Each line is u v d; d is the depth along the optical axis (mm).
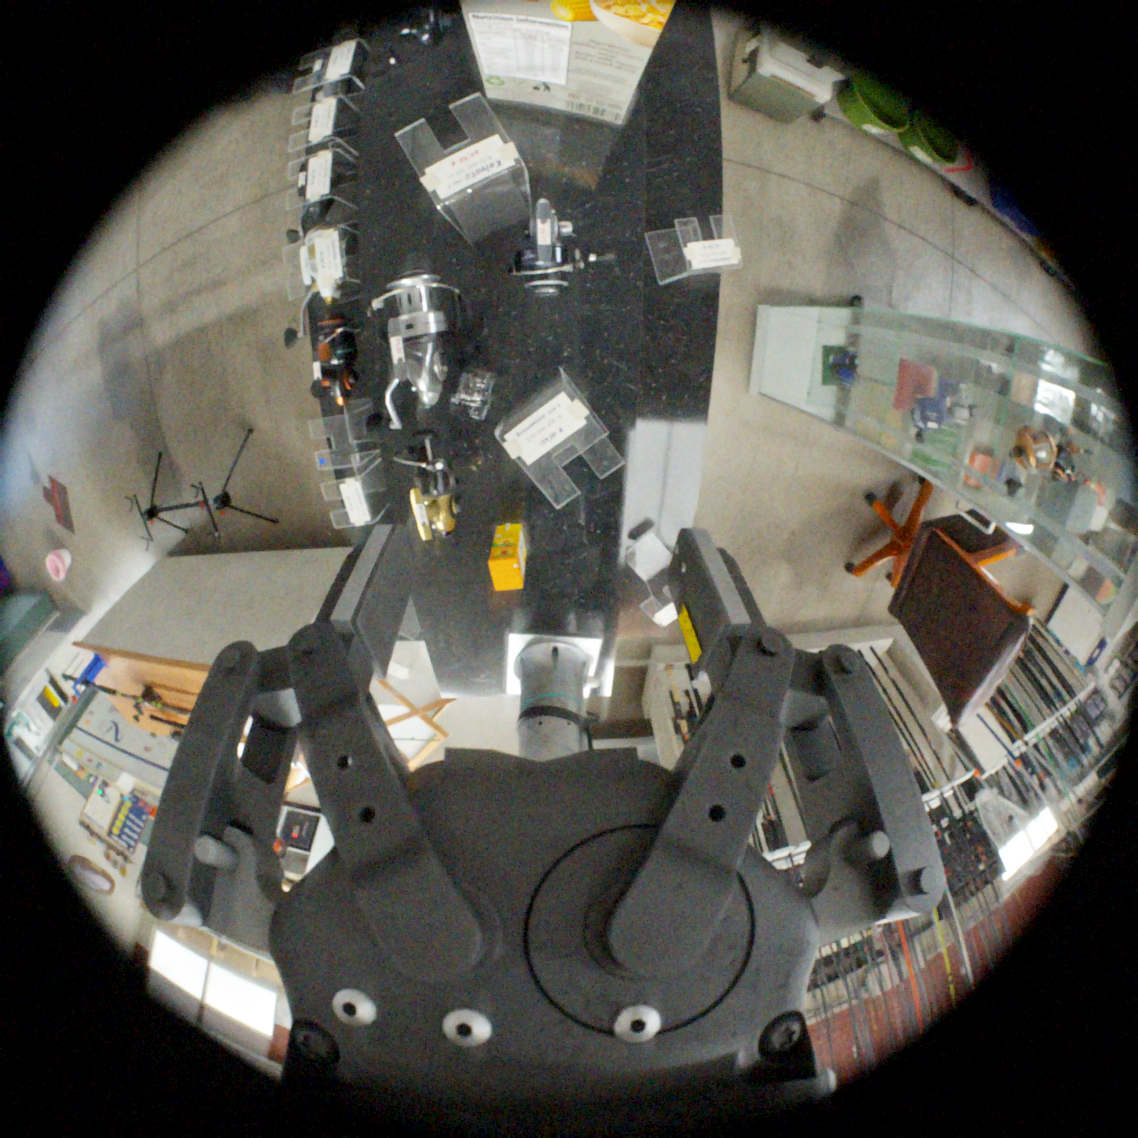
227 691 58
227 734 52
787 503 1738
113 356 1006
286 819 3374
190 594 1359
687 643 101
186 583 1431
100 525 1518
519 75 221
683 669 2110
